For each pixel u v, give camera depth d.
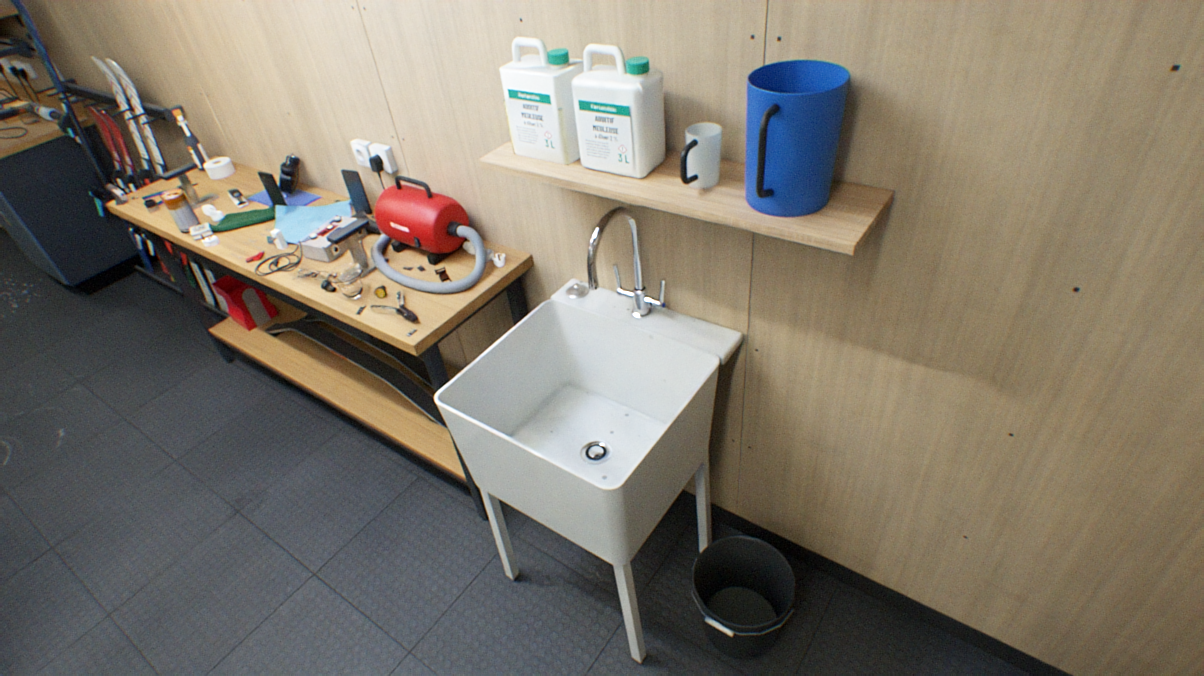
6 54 3.423
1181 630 1.438
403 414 2.540
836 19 1.143
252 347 2.991
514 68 1.442
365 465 2.657
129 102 3.006
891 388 1.524
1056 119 1.038
